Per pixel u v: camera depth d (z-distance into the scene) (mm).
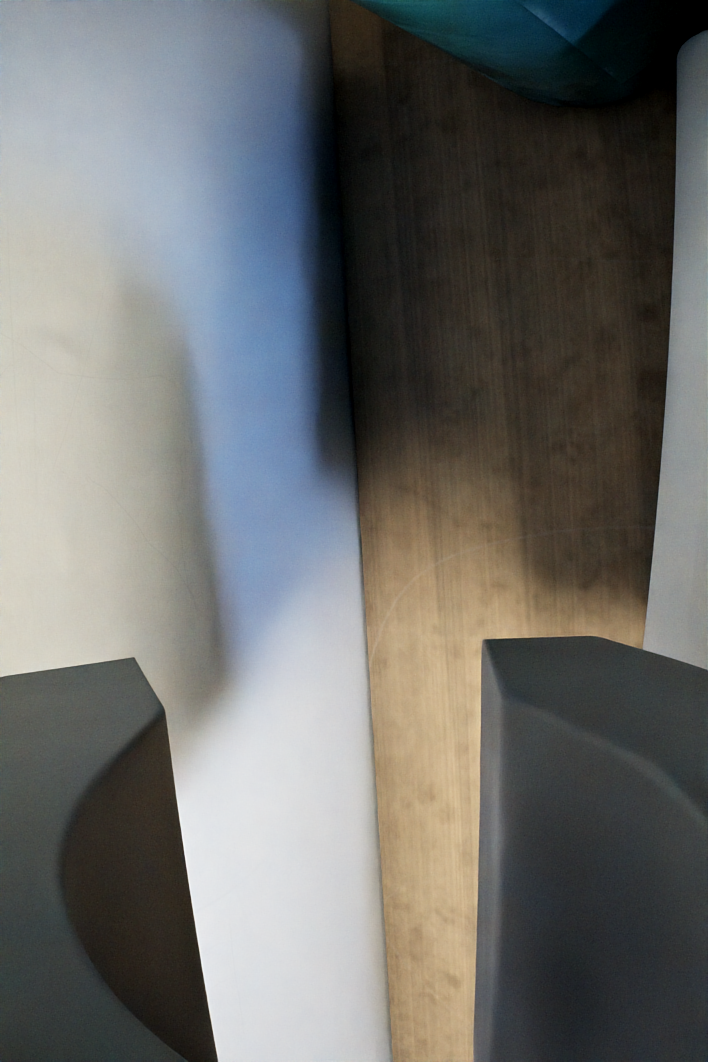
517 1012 95
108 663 109
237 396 191
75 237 158
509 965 95
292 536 205
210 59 183
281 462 202
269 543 199
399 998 230
